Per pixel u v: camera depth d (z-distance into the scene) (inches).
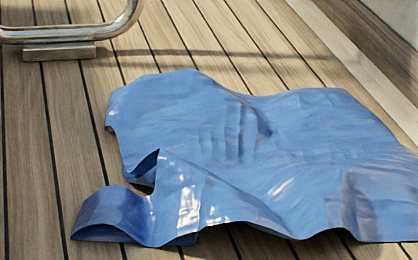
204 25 51.95
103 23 46.90
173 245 31.59
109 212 31.49
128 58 46.99
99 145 38.21
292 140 38.98
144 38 49.73
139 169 34.47
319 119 40.03
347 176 33.21
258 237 32.25
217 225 32.83
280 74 45.82
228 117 38.89
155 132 37.78
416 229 32.51
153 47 48.57
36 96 42.34
